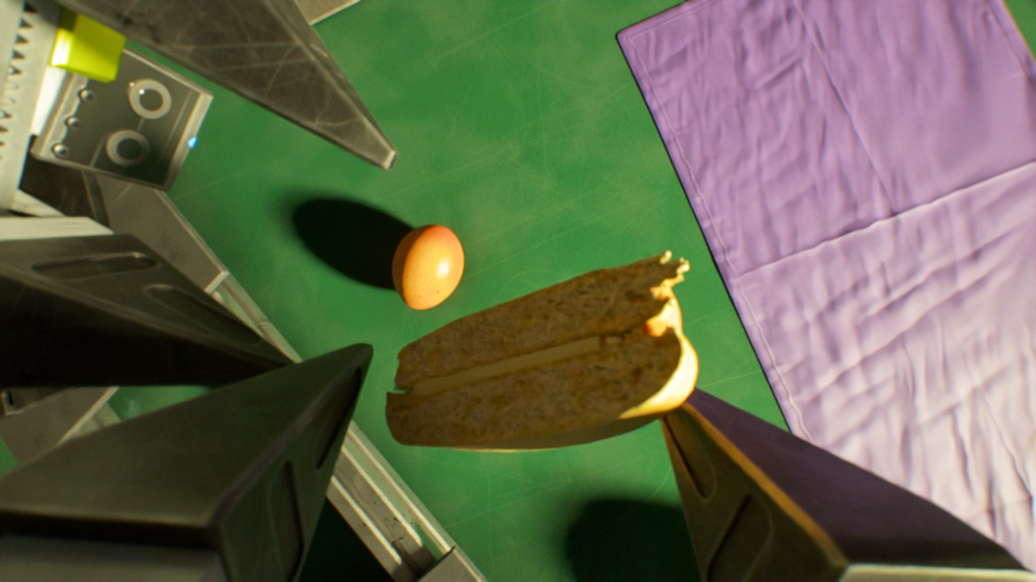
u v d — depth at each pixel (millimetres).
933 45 253
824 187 258
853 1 260
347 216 299
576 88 281
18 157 89
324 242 300
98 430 56
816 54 262
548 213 280
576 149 280
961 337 244
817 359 254
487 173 287
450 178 290
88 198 274
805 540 53
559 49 284
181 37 66
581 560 267
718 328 263
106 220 279
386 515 254
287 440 60
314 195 303
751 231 262
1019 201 243
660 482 263
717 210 265
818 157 259
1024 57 246
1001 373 240
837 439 251
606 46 280
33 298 75
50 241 85
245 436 58
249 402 68
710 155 267
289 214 304
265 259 305
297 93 72
